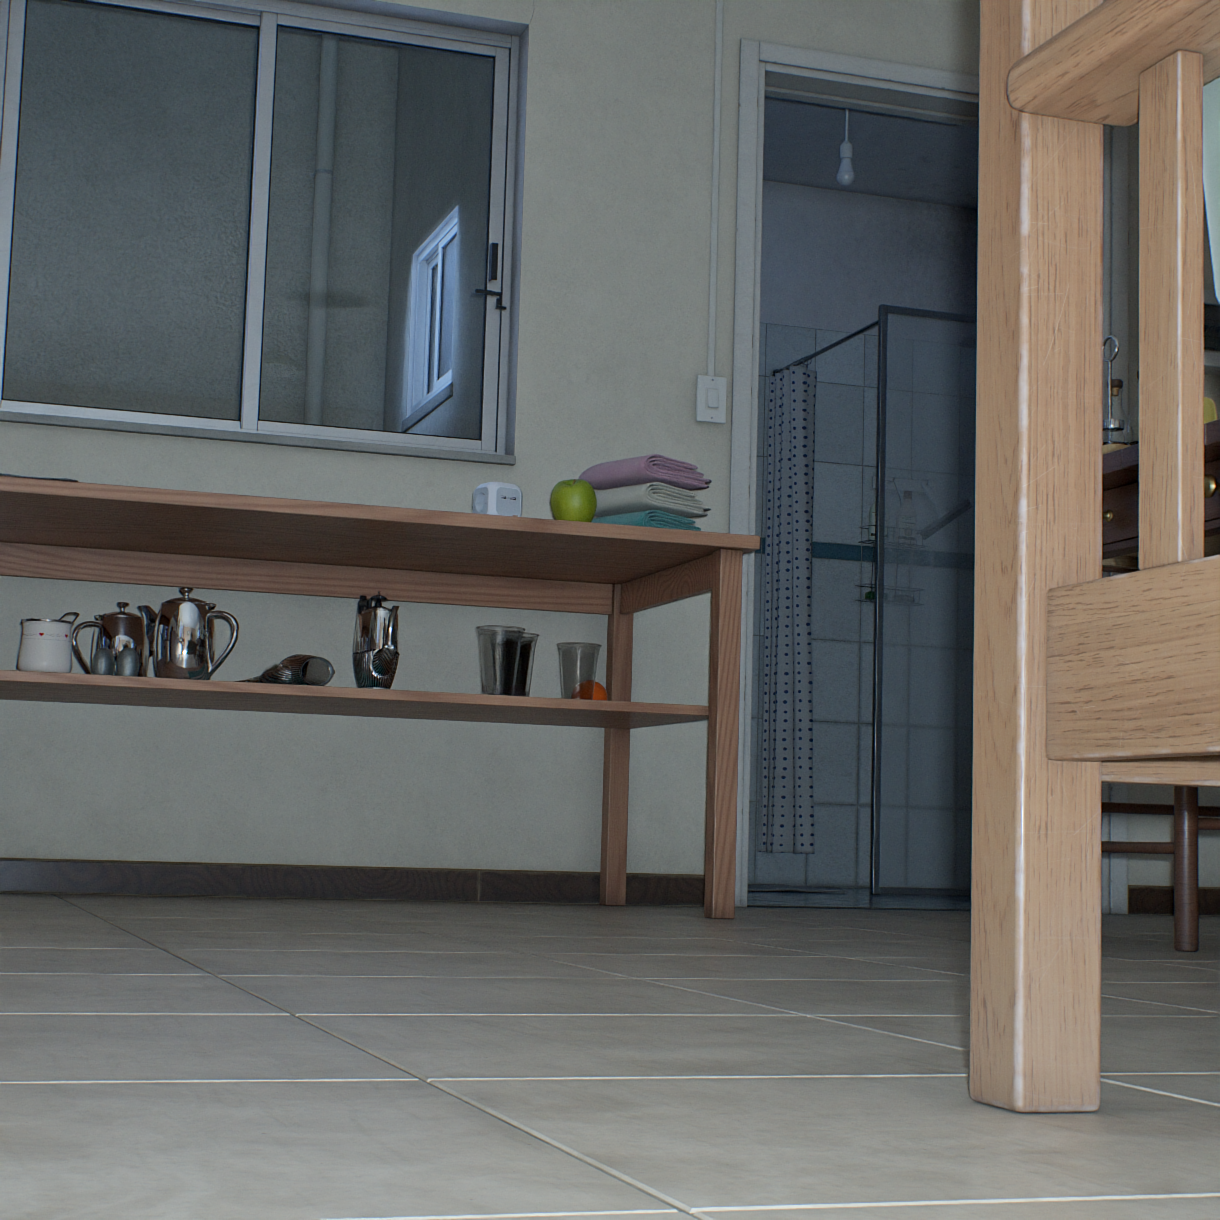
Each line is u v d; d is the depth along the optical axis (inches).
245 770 180.55
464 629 187.91
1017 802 47.46
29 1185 33.78
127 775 177.40
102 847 176.19
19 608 175.89
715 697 163.92
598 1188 35.15
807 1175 37.11
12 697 168.17
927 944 128.61
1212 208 46.89
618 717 171.19
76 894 174.58
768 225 306.27
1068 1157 40.26
